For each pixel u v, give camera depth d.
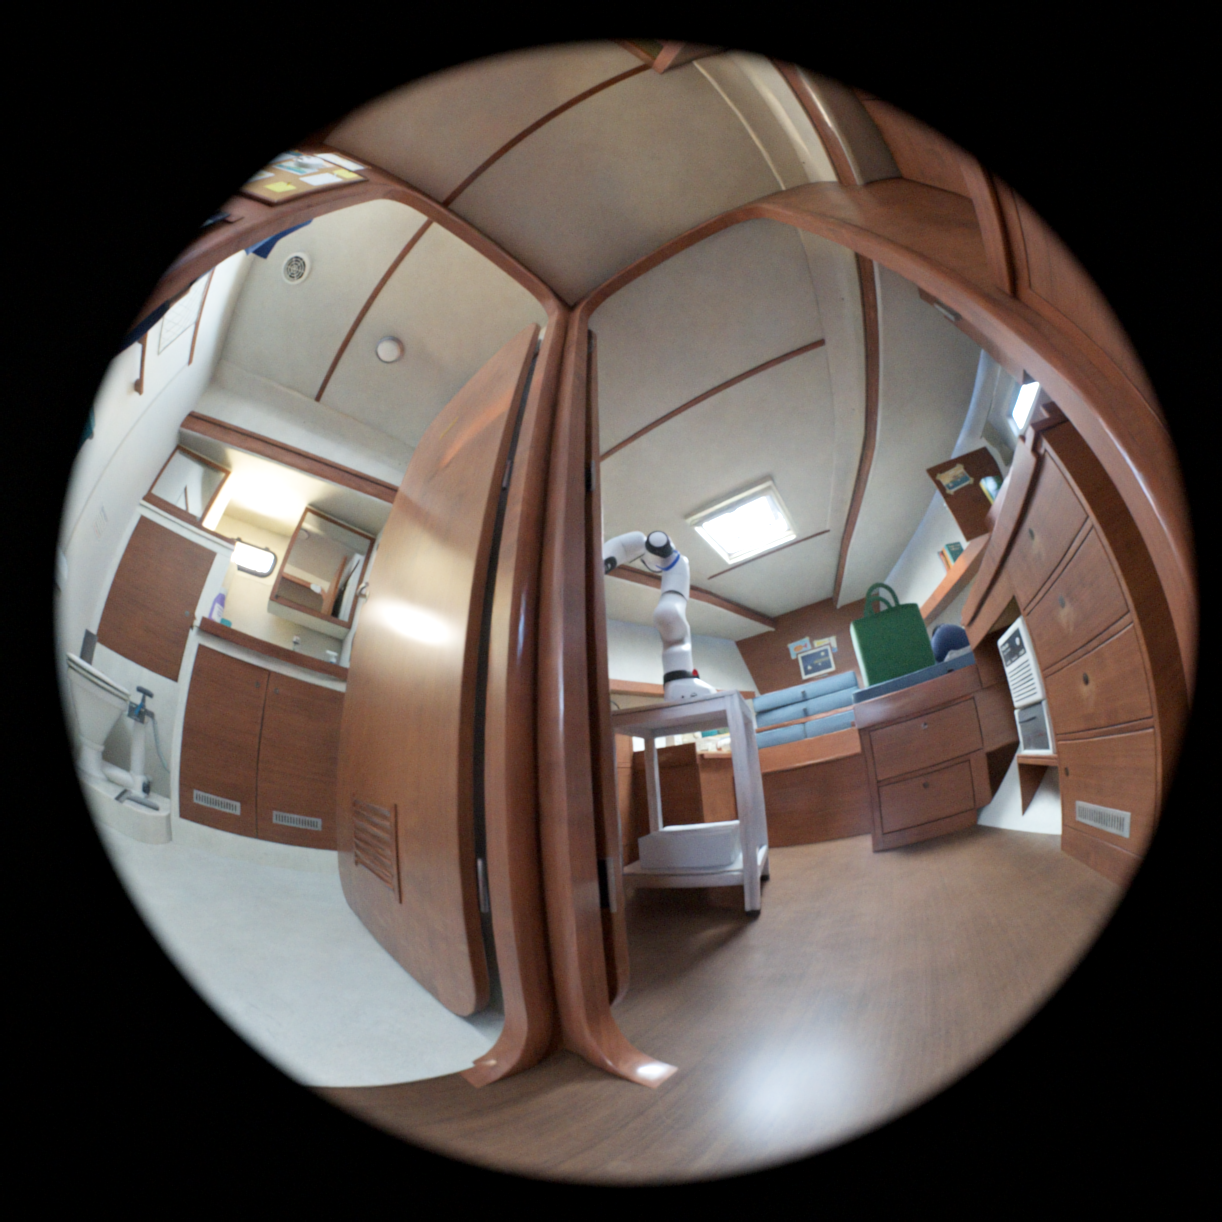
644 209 0.791
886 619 1.391
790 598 3.346
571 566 0.569
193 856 0.392
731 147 0.507
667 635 1.392
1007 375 0.746
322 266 0.686
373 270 0.811
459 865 0.391
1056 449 0.264
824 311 1.086
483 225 0.783
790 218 0.557
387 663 0.740
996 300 0.199
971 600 0.899
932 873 0.622
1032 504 0.394
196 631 0.723
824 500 2.175
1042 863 0.313
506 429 0.758
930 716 1.080
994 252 0.143
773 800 1.697
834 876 0.914
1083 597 0.288
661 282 1.076
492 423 0.821
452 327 1.156
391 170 0.431
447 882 0.394
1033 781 0.584
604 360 1.402
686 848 0.974
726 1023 0.311
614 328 1.265
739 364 1.407
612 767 0.519
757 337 1.272
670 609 1.333
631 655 3.033
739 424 1.716
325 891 0.687
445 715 0.504
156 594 0.675
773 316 1.168
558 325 0.963
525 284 0.972
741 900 0.911
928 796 0.980
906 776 1.066
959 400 1.150
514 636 0.497
